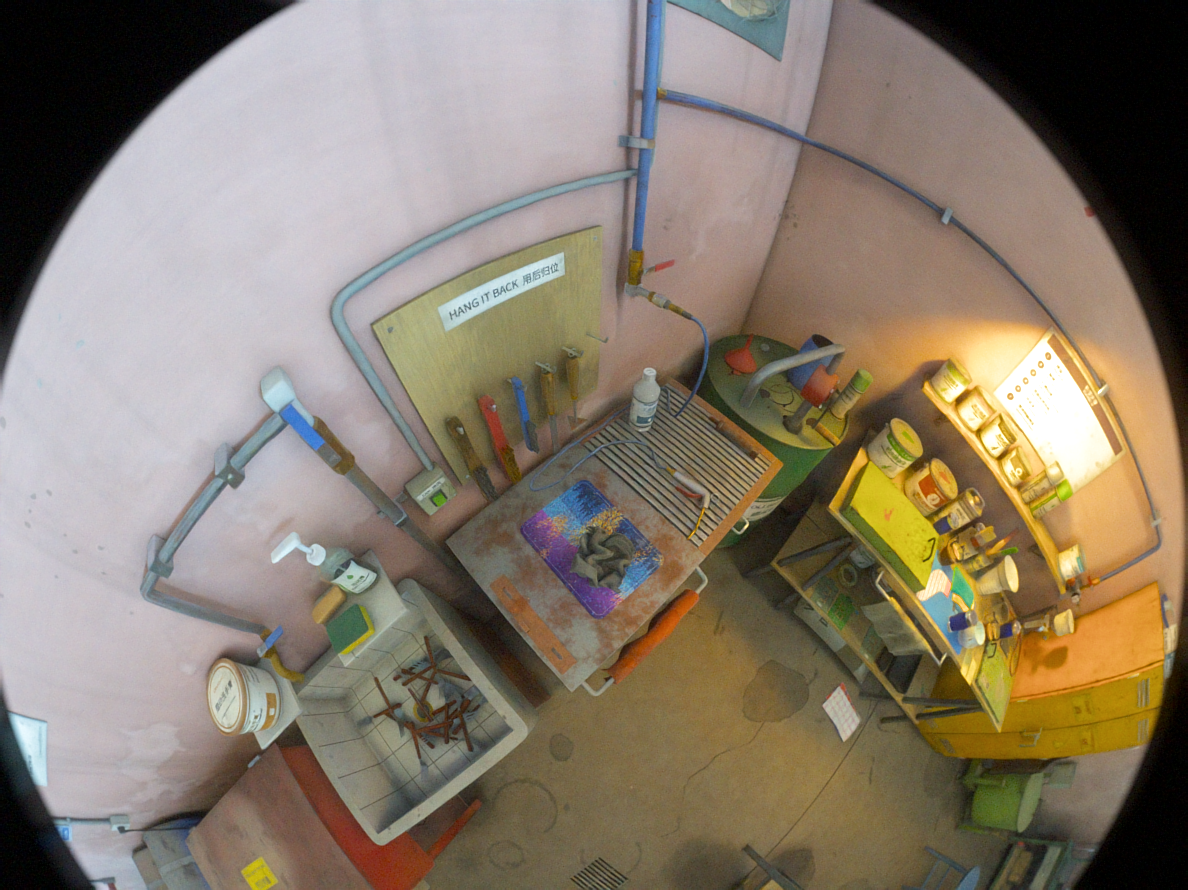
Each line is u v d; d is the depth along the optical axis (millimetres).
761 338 1115
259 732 481
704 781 1271
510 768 1312
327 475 462
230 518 346
